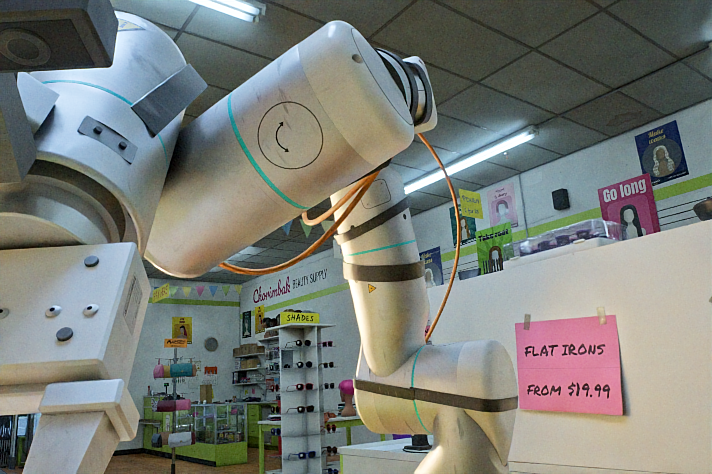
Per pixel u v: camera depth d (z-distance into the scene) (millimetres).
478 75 4885
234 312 13384
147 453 11240
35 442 191
